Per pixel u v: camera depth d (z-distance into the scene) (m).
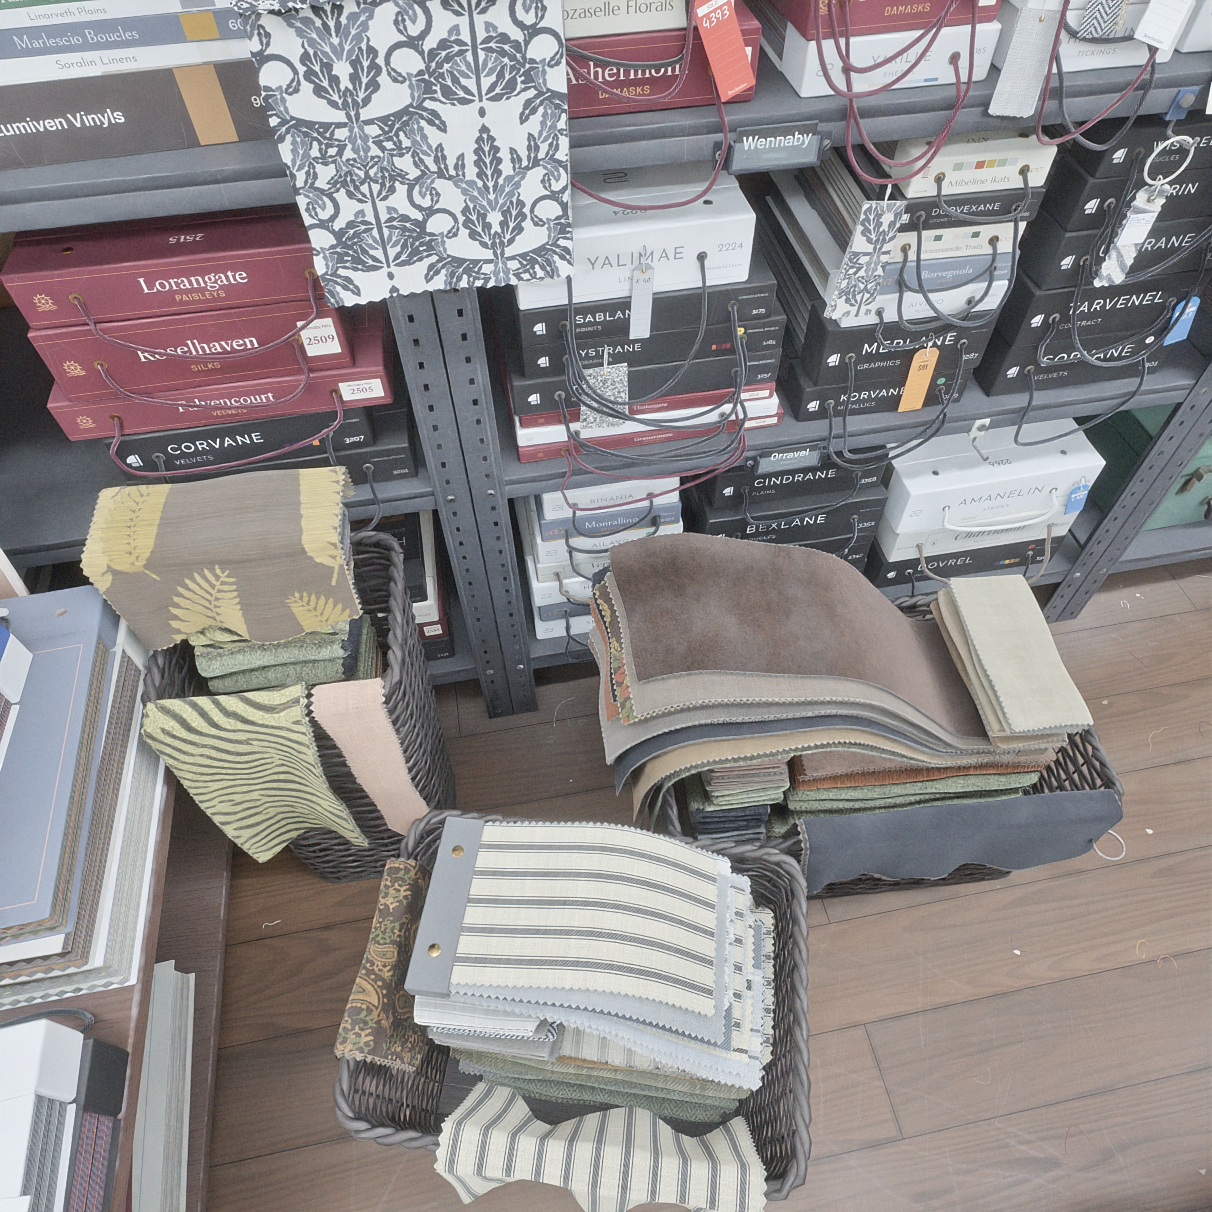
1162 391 1.028
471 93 0.587
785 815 1.151
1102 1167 0.978
